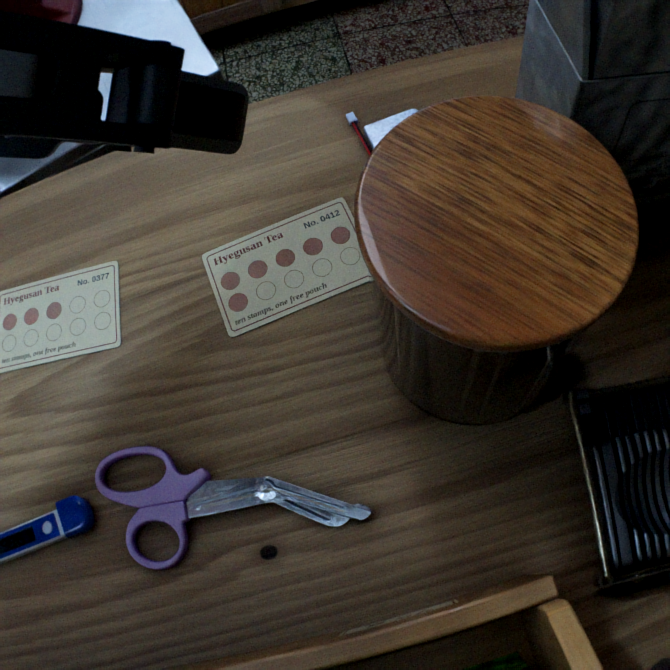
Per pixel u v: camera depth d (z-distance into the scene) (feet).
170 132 0.476
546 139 0.726
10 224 1.300
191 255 1.209
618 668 0.879
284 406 1.092
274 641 0.967
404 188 0.726
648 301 1.069
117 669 0.976
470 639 0.902
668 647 0.877
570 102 0.810
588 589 0.930
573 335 0.659
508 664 0.849
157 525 1.051
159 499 1.040
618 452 0.914
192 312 1.170
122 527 1.057
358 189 0.733
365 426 1.064
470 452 1.028
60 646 0.998
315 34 5.198
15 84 0.361
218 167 1.269
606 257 0.669
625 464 0.905
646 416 0.986
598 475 0.908
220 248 1.202
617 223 0.680
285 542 1.018
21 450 1.126
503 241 0.690
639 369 1.033
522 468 1.008
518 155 0.723
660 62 0.726
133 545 1.025
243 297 1.163
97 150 1.752
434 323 0.670
